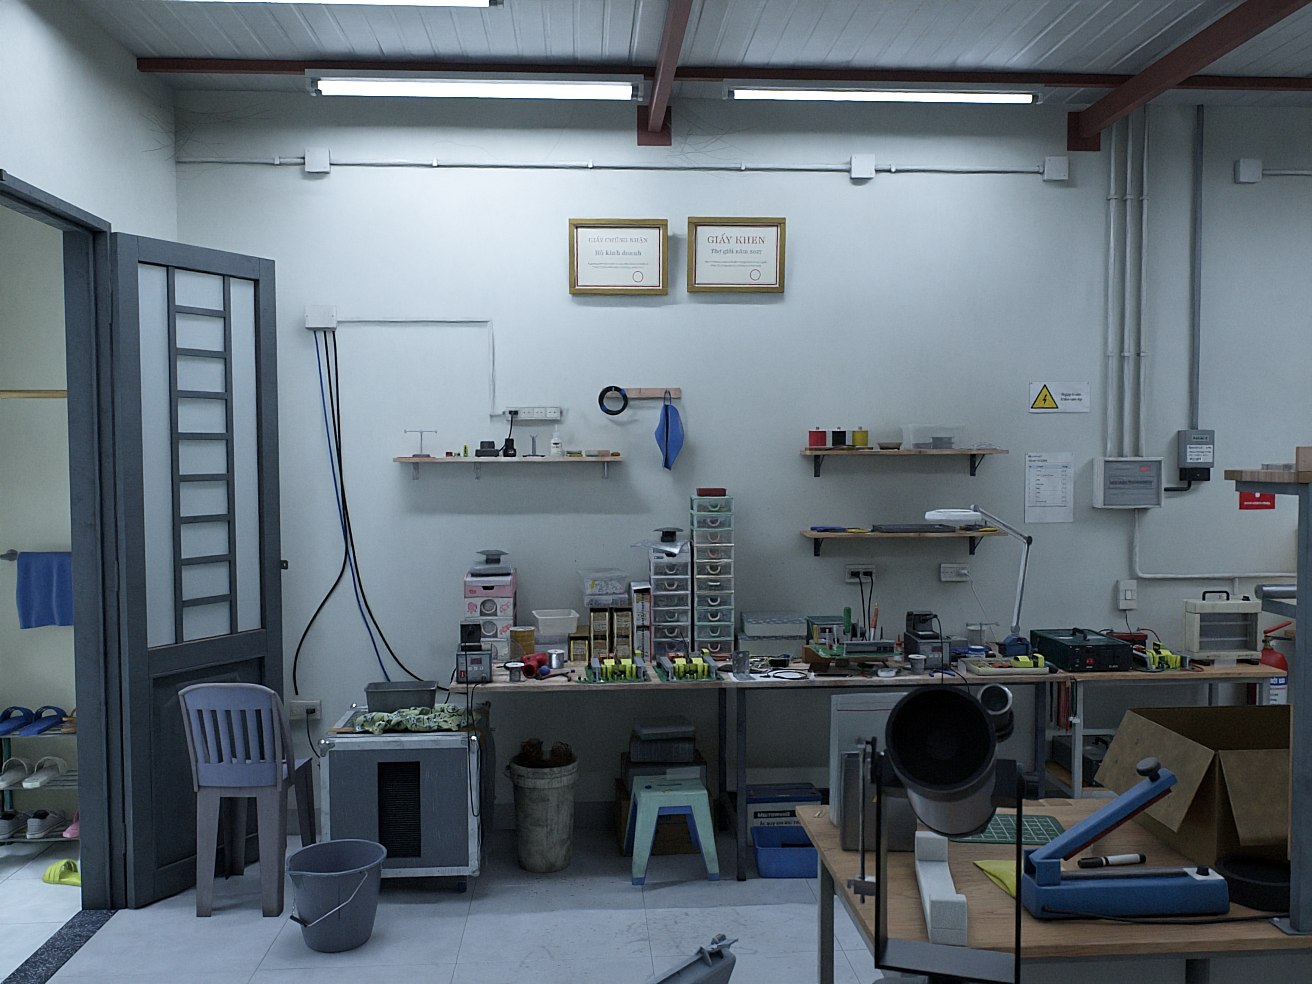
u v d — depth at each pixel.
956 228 4.626
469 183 4.492
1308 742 1.744
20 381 4.415
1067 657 4.309
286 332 4.472
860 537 4.658
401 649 4.557
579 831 4.589
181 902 3.886
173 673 3.917
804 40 3.908
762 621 4.343
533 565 4.577
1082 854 2.110
